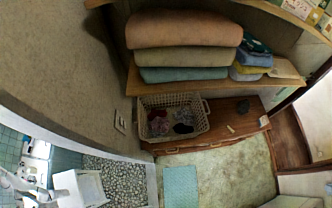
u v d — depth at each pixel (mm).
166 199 1181
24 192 648
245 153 1384
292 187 781
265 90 847
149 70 339
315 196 414
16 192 548
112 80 401
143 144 759
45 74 121
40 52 106
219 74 350
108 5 284
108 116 348
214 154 1425
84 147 230
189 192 1208
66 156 1121
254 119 796
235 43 235
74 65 192
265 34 383
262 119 726
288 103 1003
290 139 1370
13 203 450
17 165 725
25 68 85
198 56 286
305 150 1212
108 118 347
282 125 1512
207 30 213
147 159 970
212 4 304
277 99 819
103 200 1060
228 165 1336
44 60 116
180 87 382
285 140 1379
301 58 467
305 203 451
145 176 1341
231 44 240
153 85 390
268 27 346
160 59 286
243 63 307
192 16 222
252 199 1058
